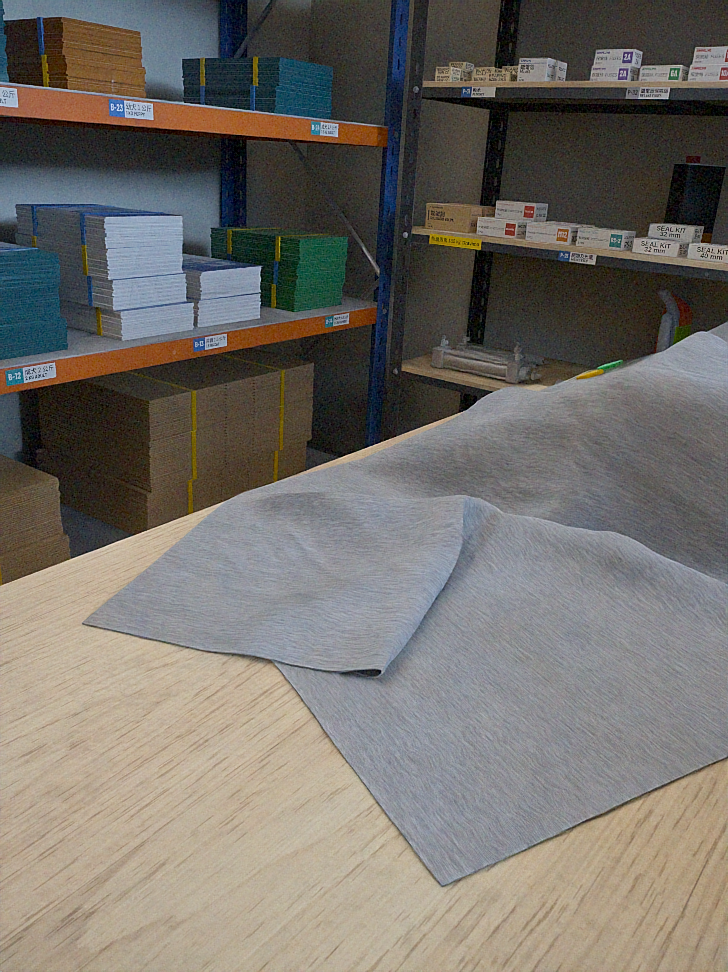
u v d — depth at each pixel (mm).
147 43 2230
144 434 1904
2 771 280
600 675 352
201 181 2497
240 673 340
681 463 431
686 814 279
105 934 224
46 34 1497
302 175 2836
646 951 229
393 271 2736
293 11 2610
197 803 271
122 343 1690
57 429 2105
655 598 409
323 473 556
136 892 237
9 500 1593
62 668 336
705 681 352
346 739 303
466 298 2599
